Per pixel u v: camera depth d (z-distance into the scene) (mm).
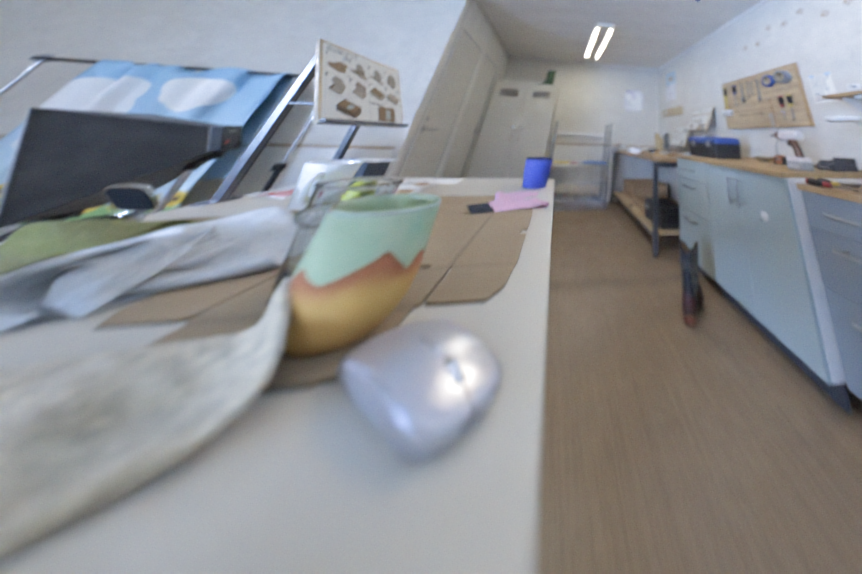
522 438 143
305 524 109
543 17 2731
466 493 120
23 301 223
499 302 256
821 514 604
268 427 143
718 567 523
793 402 863
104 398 148
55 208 717
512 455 135
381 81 889
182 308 227
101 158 779
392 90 937
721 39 2773
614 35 3138
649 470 671
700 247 1650
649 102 4256
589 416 795
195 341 189
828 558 540
